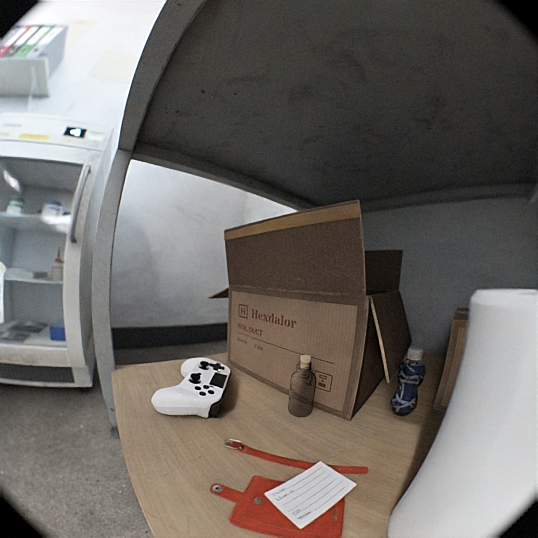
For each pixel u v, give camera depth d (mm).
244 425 239
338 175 520
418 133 282
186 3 75
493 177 310
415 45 112
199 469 144
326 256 291
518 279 310
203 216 1143
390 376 232
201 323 1129
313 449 190
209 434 209
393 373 244
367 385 283
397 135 308
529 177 223
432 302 527
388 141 334
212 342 1147
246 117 316
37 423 182
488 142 214
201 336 1112
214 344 1115
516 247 317
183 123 319
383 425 218
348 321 270
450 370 220
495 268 373
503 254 353
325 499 107
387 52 140
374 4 76
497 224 366
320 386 287
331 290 290
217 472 145
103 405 380
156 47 124
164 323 982
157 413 230
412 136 297
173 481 118
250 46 163
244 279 428
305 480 135
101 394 425
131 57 673
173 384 327
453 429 62
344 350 269
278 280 361
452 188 444
